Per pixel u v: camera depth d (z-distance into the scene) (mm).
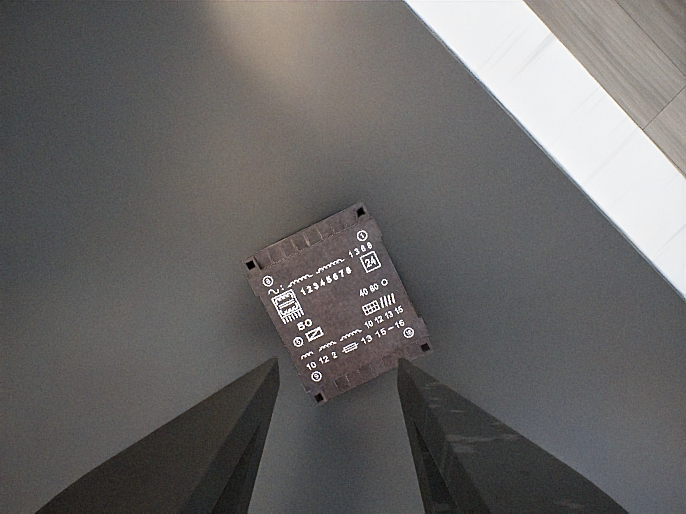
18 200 163
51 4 156
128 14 157
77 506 64
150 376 171
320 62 160
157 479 70
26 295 167
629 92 866
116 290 167
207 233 165
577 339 172
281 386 172
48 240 165
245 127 161
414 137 163
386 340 144
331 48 159
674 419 176
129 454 76
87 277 166
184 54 158
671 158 881
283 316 142
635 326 172
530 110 166
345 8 158
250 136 162
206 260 166
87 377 170
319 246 140
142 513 63
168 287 167
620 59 859
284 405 173
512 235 167
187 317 169
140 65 159
